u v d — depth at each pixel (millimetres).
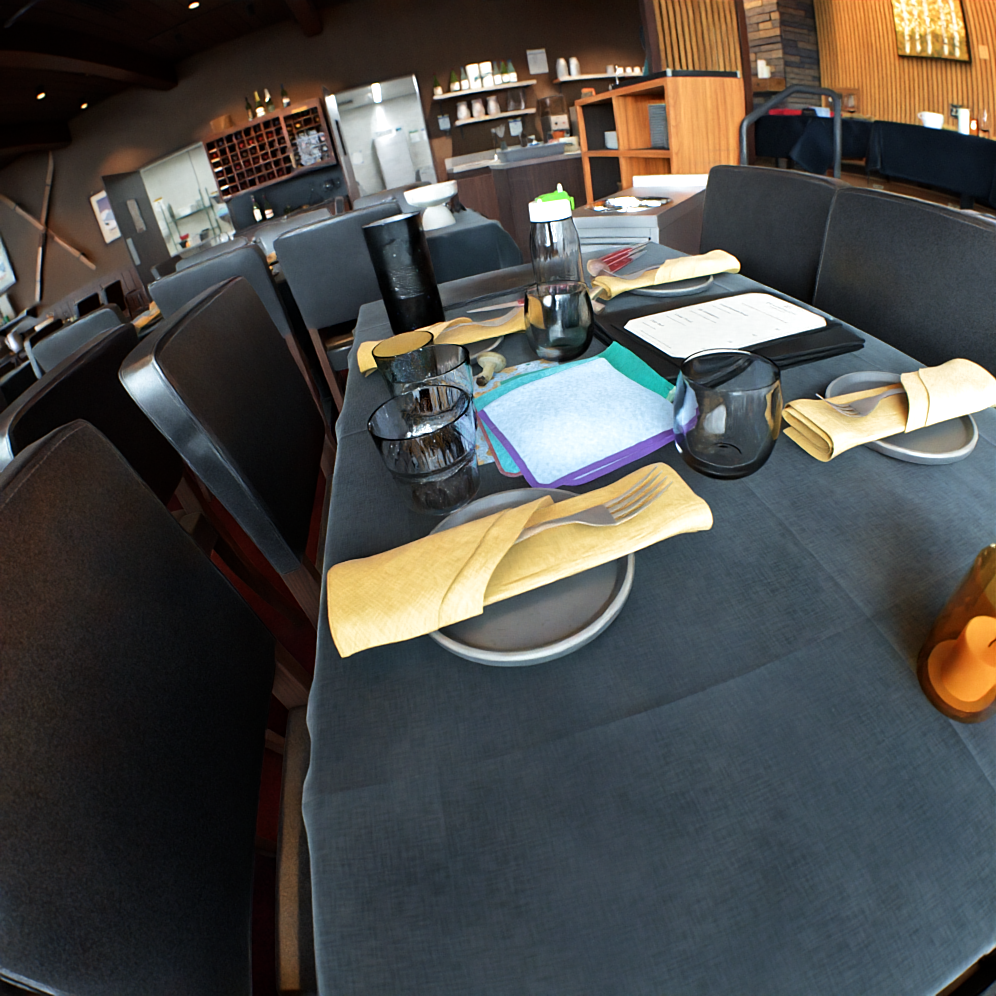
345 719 295
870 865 170
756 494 389
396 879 214
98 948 171
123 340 775
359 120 9566
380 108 9506
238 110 4118
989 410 414
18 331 4629
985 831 155
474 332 710
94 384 681
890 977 122
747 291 698
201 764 359
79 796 228
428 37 4125
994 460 357
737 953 159
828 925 155
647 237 1254
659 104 1865
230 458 574
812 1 2459
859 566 311
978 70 1526
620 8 4190
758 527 361
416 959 181
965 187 1354
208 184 7894
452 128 4805
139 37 2532
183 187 7769
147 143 3998
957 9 1314
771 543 346
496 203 4884
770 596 311
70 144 3635
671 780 234
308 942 381
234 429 600
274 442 707
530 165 3369
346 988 169
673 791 229
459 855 222
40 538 281
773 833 199
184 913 257
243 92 4014
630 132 2113
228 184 4339
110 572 341
